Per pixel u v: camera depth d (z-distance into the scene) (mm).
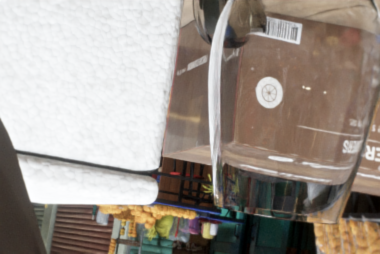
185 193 8026
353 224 4804
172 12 669
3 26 622
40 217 14748
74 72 638
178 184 8006
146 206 5917
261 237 6832
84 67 641
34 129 625
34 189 685
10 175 92
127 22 655
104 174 641
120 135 646
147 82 657
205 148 875
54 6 636
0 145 92
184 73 975
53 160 632
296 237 6512
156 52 661
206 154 923
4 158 92
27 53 627
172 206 5852
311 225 6568
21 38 626
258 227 6890
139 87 654
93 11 646
